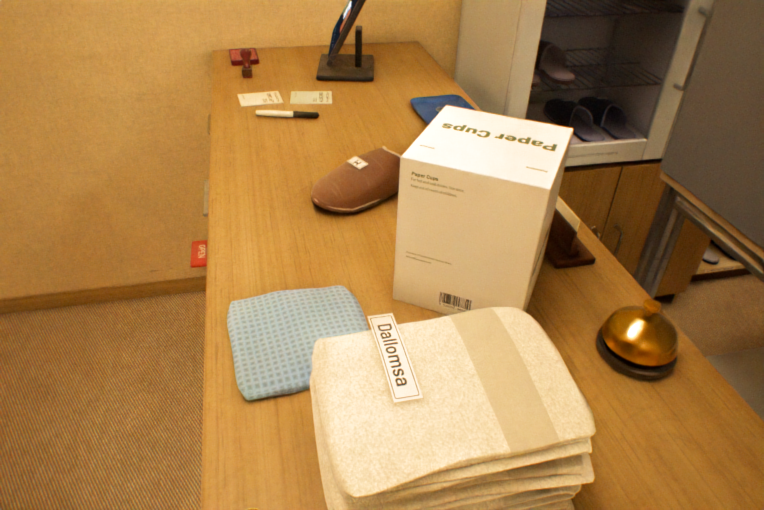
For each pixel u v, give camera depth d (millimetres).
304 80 1372
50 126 1570
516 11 1298
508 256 640
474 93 1587
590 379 643
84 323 1841
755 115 875
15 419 1543
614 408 612
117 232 1793
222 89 1314
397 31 1622
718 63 932
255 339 664
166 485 1400
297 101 1264
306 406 605
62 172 1649
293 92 1306
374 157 929
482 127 694
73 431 1517
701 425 597
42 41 1449
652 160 1614
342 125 1172
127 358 1726
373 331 527
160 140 1656
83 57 1490
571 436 450
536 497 462
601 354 667
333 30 1479
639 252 1782
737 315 1943
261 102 1255
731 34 902
